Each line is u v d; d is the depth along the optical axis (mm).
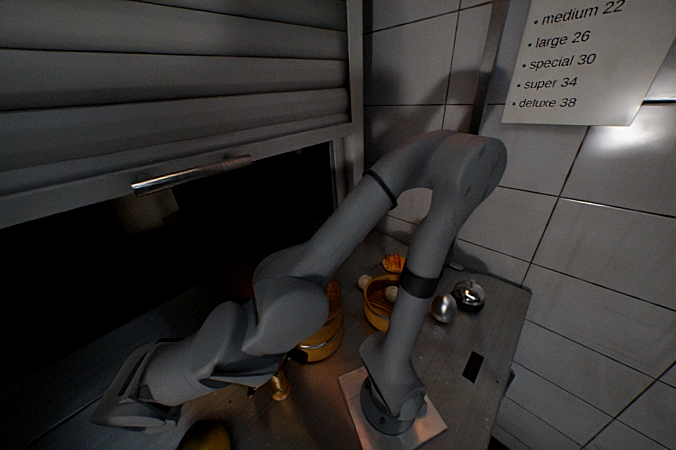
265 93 507
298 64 540
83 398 495
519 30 498
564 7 437
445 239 268
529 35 481
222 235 2551
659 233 473
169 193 2015
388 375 364
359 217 212
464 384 475
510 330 569
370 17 697
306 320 209
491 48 497
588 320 613
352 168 760
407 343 342
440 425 413
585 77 451
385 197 211
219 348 201
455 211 243
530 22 473
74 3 301
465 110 622
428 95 670
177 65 384
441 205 250
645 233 486
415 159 225
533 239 629
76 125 318
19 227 2594
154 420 258
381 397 387
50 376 540
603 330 599
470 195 231
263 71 484
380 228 1005
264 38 476
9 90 278
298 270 213
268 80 497
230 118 456
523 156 575
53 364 565
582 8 423
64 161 324
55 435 445
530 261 654
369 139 867
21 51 280
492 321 593
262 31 469
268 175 2892
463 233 757
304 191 2481
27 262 2342
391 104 757
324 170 843
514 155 587
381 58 722
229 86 448
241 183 3584
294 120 567
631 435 648
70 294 1898
